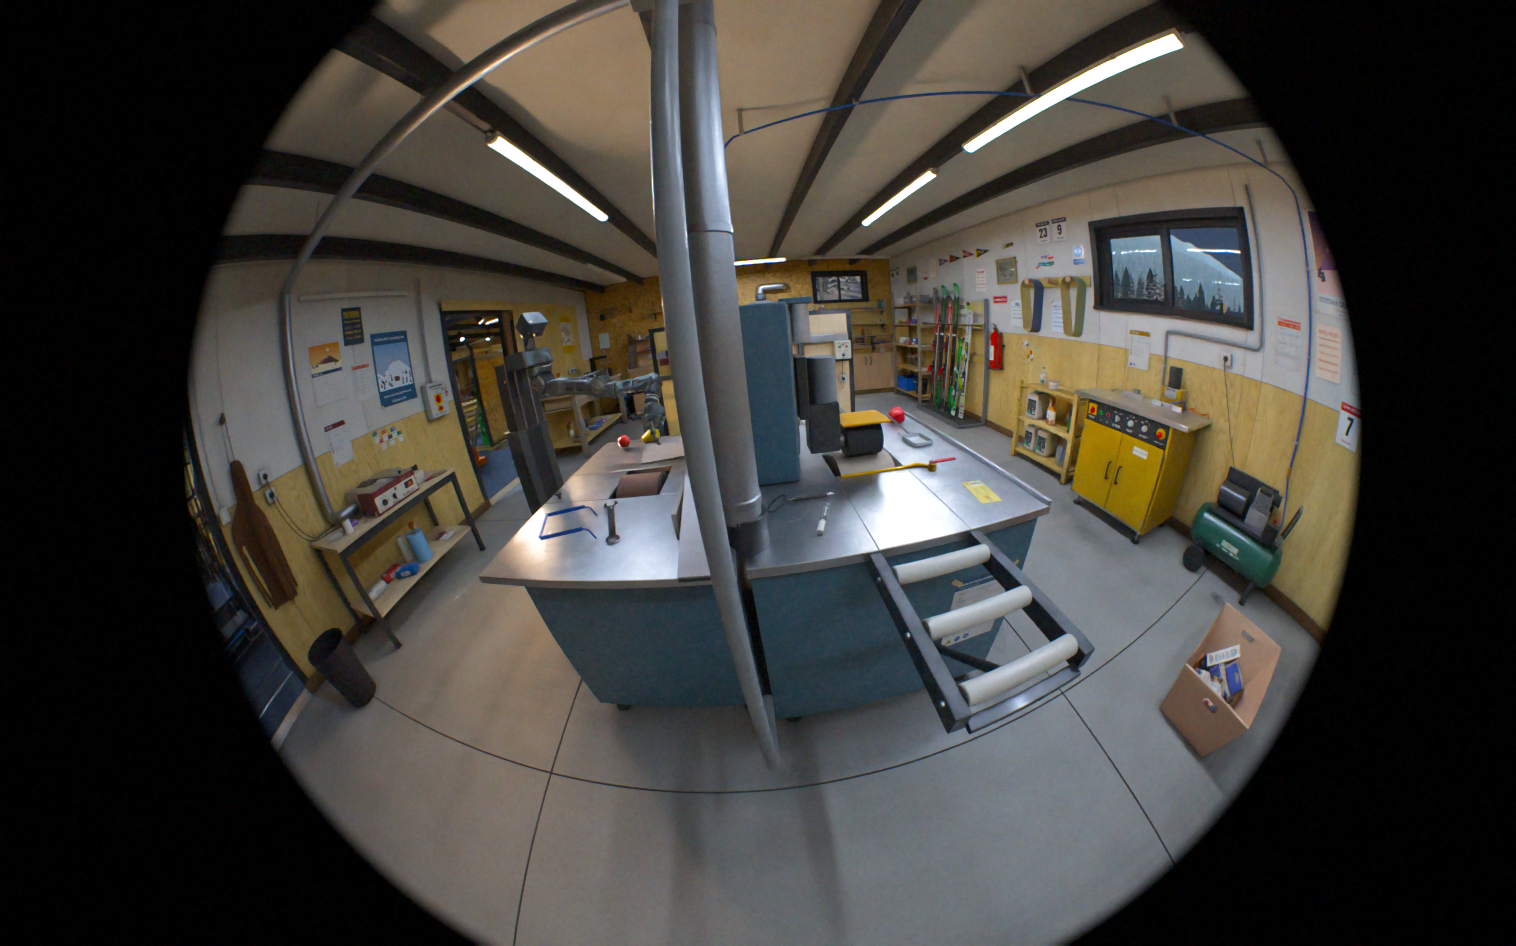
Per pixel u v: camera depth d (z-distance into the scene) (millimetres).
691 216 541
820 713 1068
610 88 908
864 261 6103
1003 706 351
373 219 884
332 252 736
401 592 1242
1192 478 1240
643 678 969
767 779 813
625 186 2010
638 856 487
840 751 896
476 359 4826
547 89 762
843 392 4063
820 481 1109
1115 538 1562
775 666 871
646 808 674
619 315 6027
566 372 4973
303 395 823
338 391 1153
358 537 986
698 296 592
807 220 3533
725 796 748
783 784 790
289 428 703
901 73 943
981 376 3993
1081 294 2066
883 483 1047
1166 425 1184
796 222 3594
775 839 588
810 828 619
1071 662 375
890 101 1196
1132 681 697
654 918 269
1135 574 1222
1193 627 698
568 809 600
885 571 676
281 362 598
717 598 424
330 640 595
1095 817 294
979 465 1076
